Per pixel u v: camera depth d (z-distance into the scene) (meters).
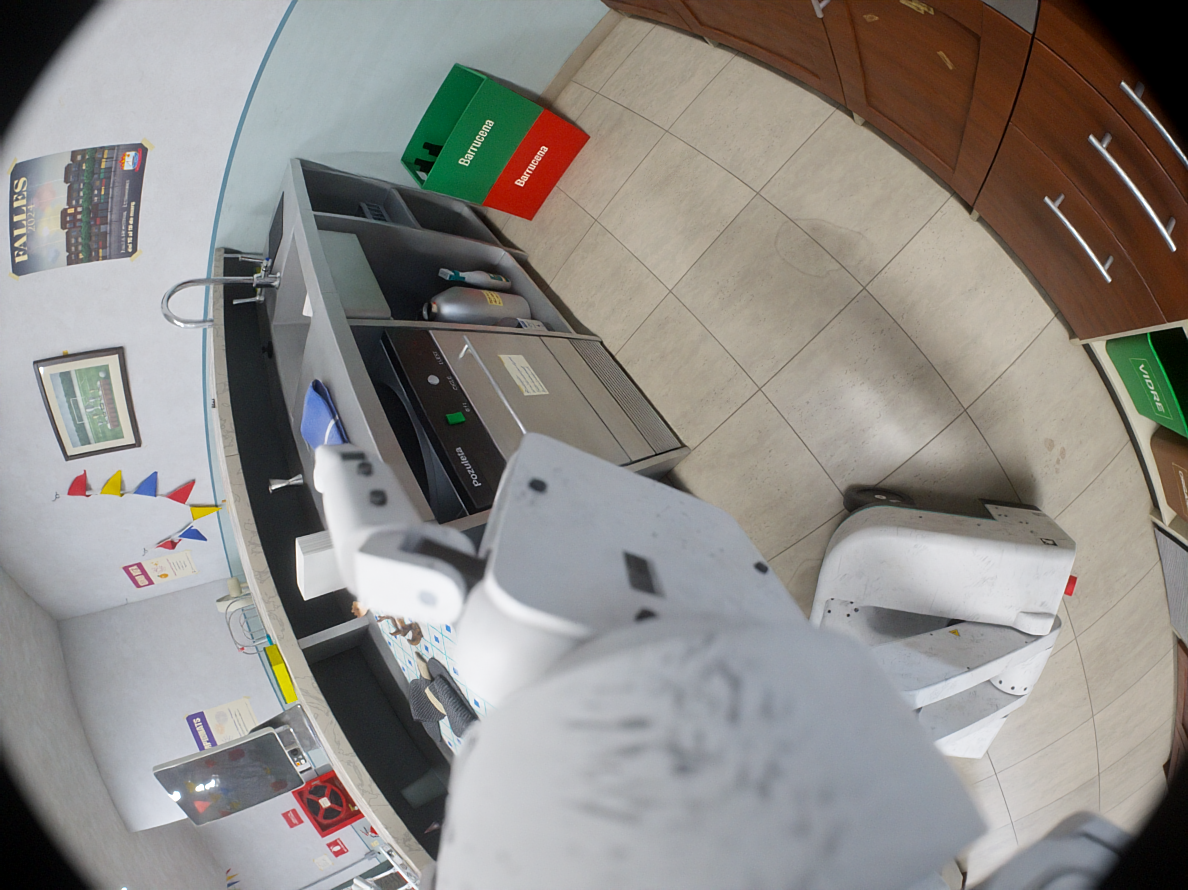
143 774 1.043
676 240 1.156
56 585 1.003
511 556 0.067
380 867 2.758
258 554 0.637
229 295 1.114
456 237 1.244
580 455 0.131
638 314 1.277
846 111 0.759
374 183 1.196
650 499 0.123
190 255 0.903
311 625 0.787
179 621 2.007
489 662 0.059
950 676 0.409
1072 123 0.143
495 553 0.066
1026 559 0.444
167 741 1.376
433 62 0.934
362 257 0.907
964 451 0.766
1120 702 0.339
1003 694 0.454
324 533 0.574
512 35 0.975
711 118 0.998
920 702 0.407
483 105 0.948
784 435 1.063
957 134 0.423
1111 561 0.465
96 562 1.283
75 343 0.667
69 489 0.903
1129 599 0.400
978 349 0.708
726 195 1.035
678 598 0.078
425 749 0.720
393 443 0.585
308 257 0.720
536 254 1.492
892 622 0.741
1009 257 0.600
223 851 1.716
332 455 0.098
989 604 0.490
